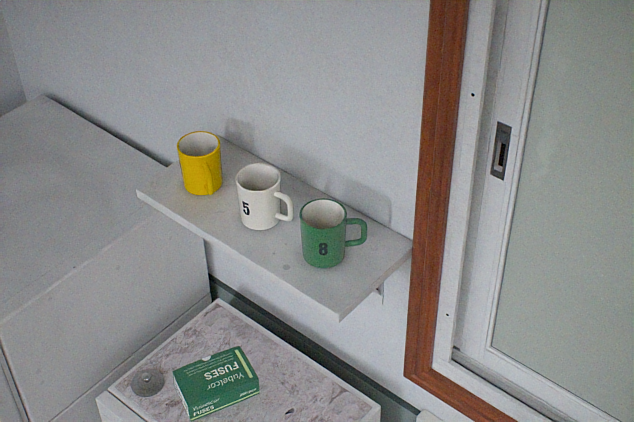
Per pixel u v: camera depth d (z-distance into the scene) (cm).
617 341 154.5
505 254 161.0
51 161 208.1
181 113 195.2
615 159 135.1
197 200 174.9
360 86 153.9
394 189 162.1
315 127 167.6
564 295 157.0
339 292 157.0
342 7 146.9
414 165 155.4
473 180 149.5
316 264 160.6
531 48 133.3
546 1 128.0
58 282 180.8
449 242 160.2
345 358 203.9
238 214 171.8
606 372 160.2
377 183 164.4
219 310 206.0
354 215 171.1
